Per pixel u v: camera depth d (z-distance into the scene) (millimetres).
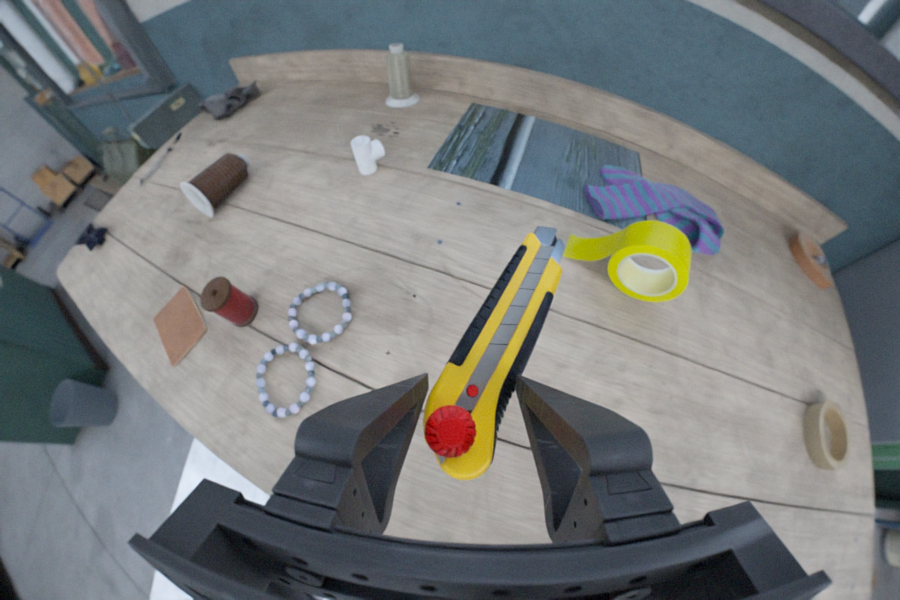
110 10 324
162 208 372
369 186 372
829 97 197
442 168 388
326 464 63
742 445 218
